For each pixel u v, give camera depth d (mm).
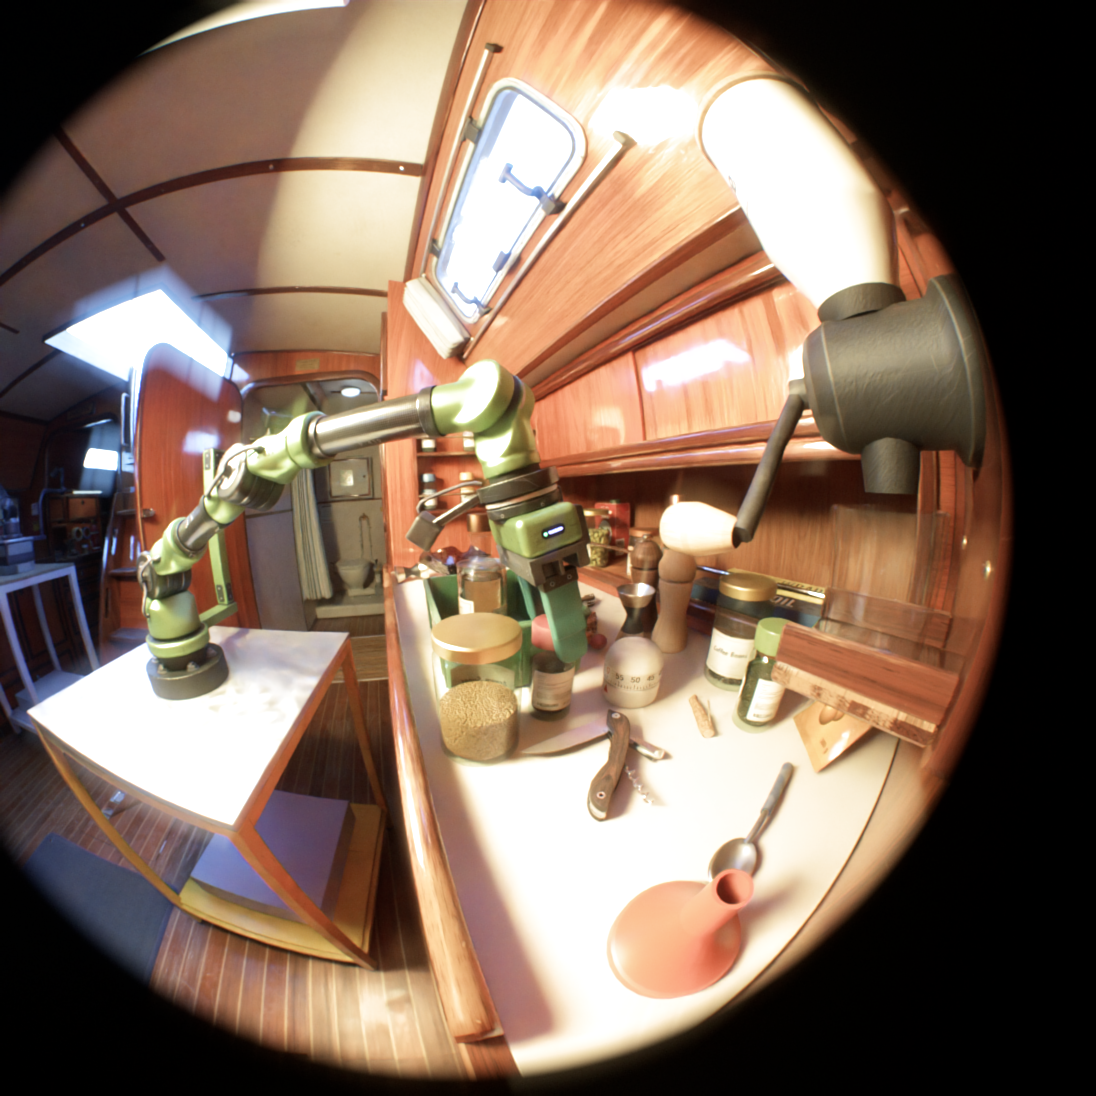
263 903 299
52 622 959
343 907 384
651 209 231
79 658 1140
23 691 526
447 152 364
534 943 66
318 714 1442
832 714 111
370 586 3504
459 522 967
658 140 147
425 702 315
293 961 227
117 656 934
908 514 165
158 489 775
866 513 246
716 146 60
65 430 1033
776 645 164
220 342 1168
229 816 193
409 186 492
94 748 192
